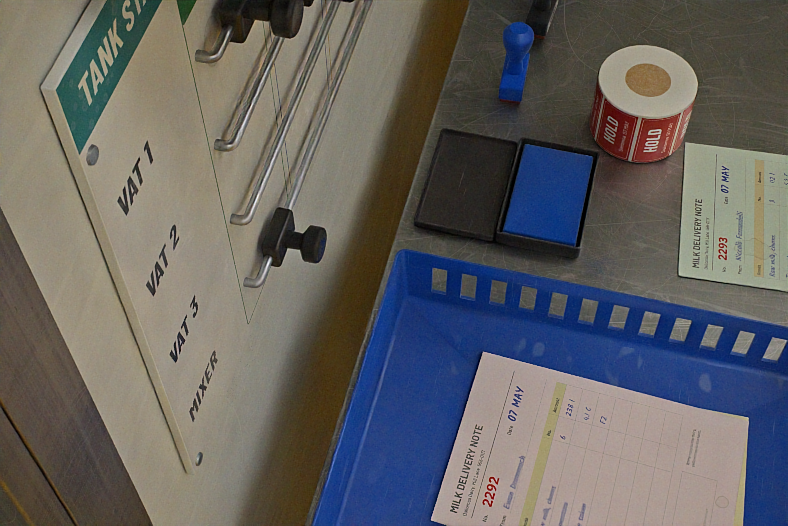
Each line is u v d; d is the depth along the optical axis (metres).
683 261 0.973
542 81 1.094
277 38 0.654
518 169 1.017
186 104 0.559
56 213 0.461
